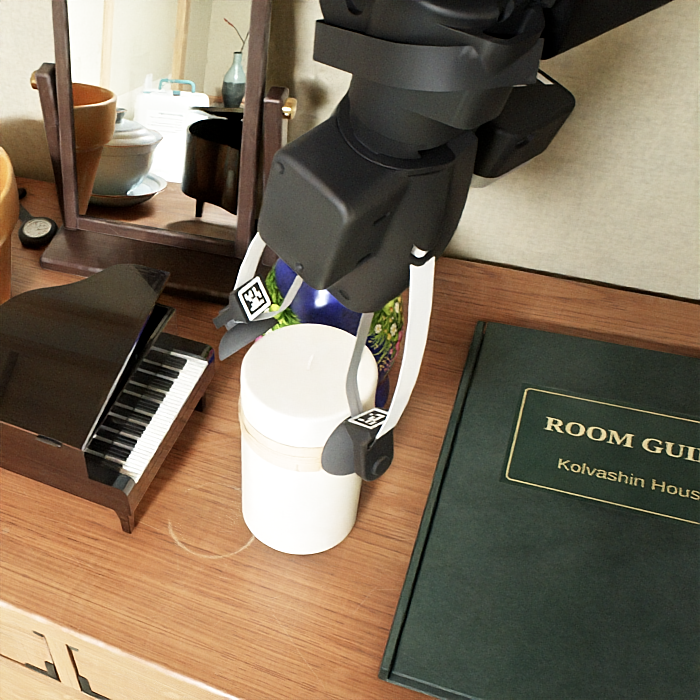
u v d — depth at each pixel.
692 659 0.534
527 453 0.634
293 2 0.697
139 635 0.621
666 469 0.608
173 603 0.630
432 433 0.676
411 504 0.644
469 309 0.741
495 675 0.548
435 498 0.627
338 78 0.725
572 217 0.718
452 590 0.584
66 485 0.651
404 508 0.643
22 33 0.836
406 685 0.567
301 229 0.370
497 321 0.728
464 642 0.563
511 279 0.752
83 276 0.839
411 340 0.422
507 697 0.539
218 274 0.794
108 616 0.633
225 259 0.803
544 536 0.595
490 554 0.594
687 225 0.681
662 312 0.706
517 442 0.640
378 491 0.655
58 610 0.643
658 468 0.610
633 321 0.706
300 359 0.554
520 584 0.579
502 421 0.653
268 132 0.690
